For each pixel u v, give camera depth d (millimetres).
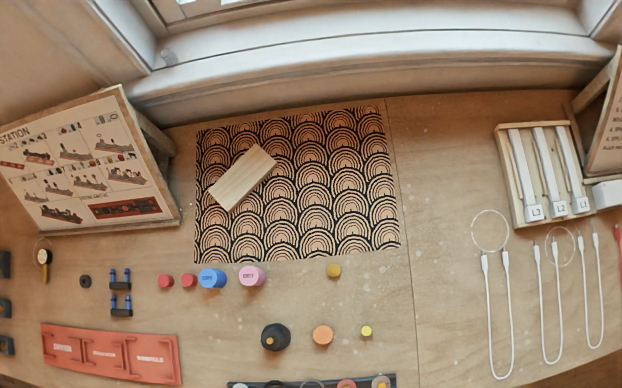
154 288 724
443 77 726
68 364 685
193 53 607
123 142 605
